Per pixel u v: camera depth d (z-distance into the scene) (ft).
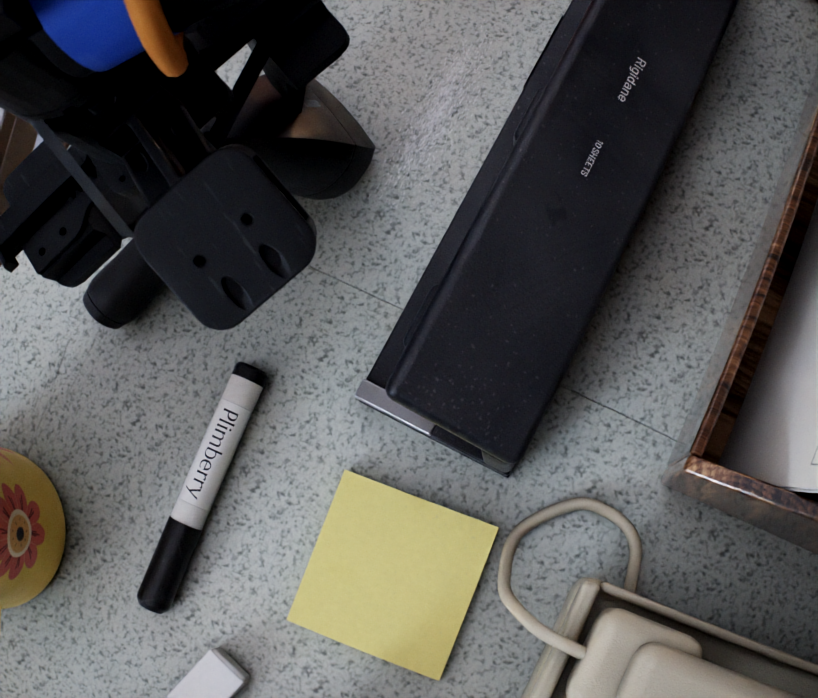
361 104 1.619
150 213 0.955
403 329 1.488
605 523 1.428
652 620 1.277
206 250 0.969
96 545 1.498
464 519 1.422
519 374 1.231
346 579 1.420
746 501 1.224
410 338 1.223
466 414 1.214
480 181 1.528
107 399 1.550
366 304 1.540
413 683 1.403
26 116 0.908
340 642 1.428
